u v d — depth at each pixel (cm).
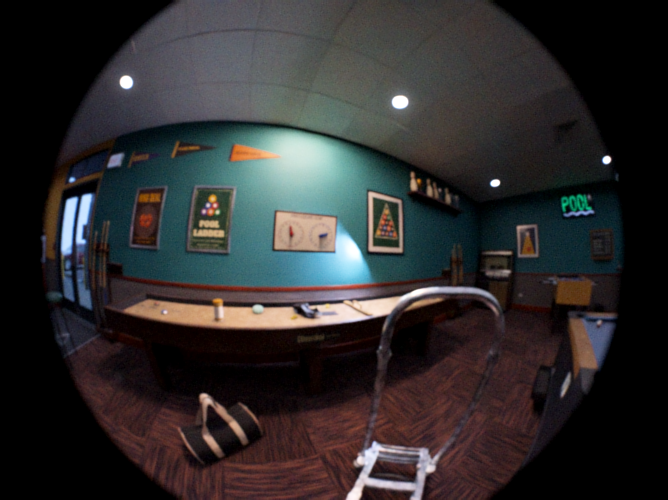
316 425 84.2
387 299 199.5
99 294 69.9
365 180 220.5
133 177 100.7
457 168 240.1
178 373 97.0
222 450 37.8
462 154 196.3
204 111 122.7
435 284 273.8
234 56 67.2
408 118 154.5
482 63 47.3
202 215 144.0
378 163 231.1
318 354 119.1
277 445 60.1
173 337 70.6
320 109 154.2
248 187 164.2
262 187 170.1
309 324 110.7
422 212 263.7
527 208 234.8
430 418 77.7
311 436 72.8
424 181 271.8
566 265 129.8
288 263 179.6
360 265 213.1
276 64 88.1
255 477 29.4
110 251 86.5
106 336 59.7
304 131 189.0
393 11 32.8
